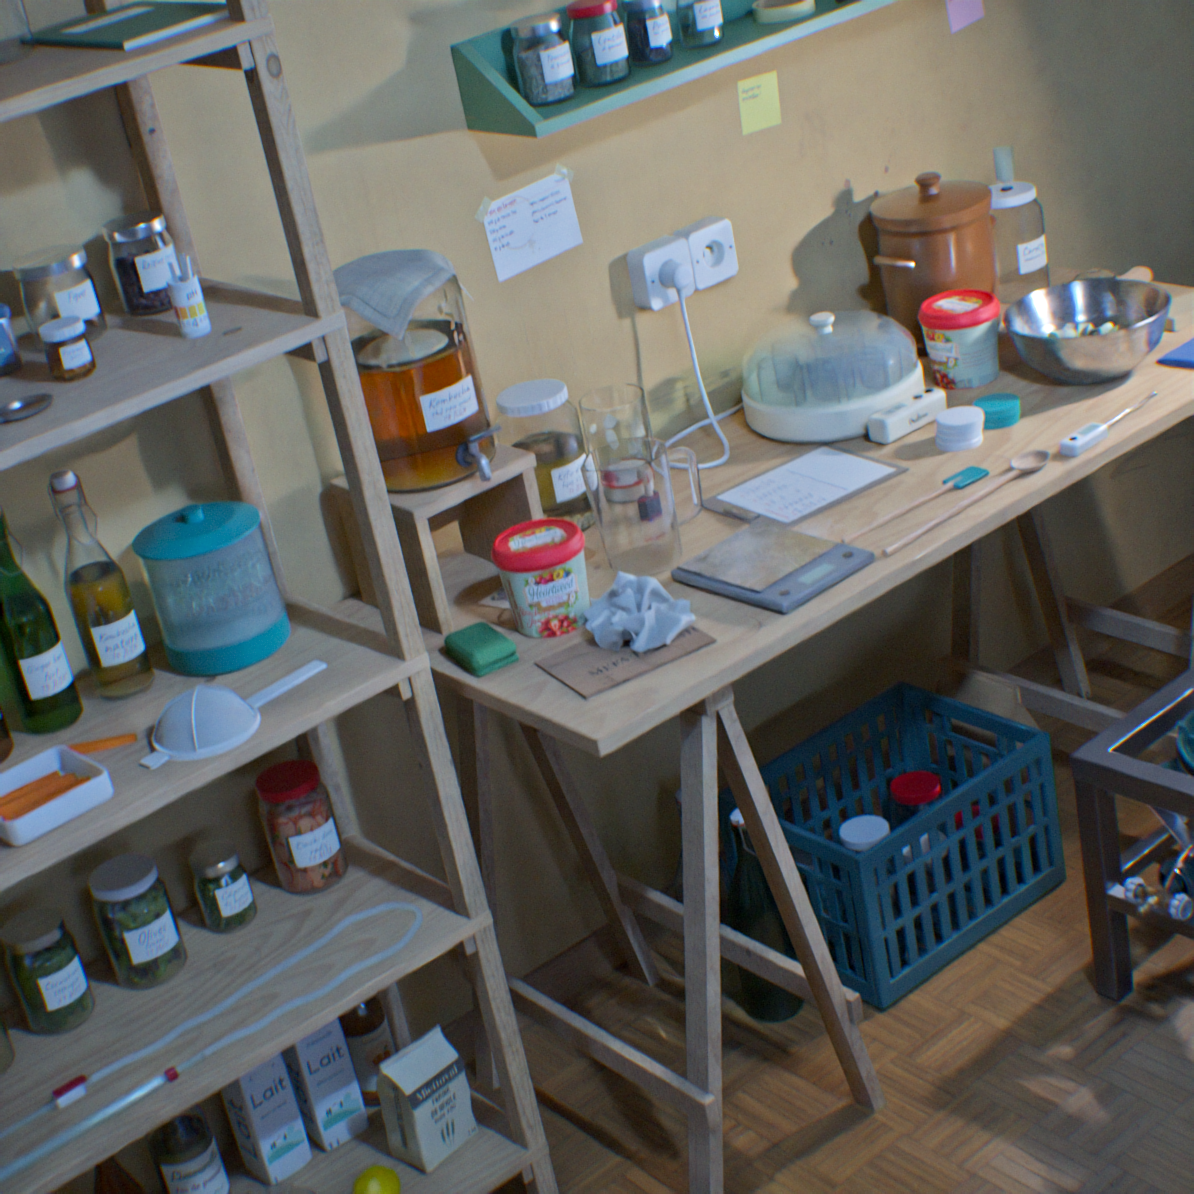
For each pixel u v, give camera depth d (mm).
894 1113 2933
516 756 3151
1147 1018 3010
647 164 3058
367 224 2796
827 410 3015
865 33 3260
